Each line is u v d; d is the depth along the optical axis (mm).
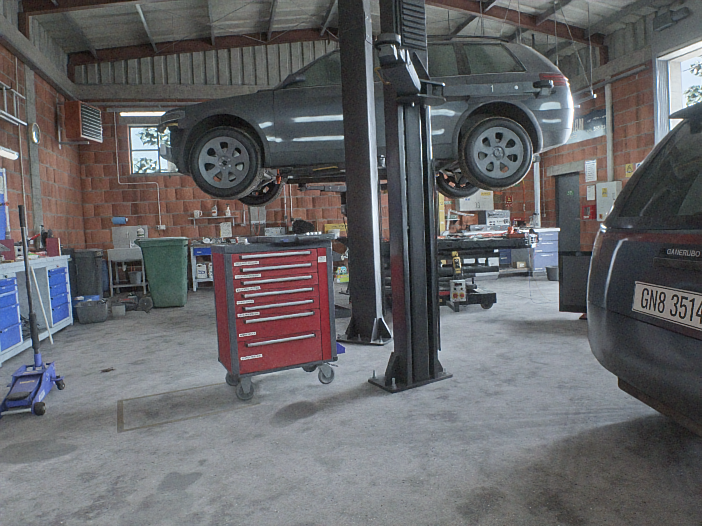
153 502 1787
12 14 6077
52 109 7240
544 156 10590
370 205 4186
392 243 2991
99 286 7321
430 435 2292
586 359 3375
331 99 4811
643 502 1617
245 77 9274
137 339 4759
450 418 2483
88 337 4940
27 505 1763
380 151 4877
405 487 1836
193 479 1959
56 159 7346
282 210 9530
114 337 4896
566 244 10283
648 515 1540
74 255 6937
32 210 6323
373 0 8211
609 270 1942
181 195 9028
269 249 2849
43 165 6792
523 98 2842
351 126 4209
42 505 1765
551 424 2330
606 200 8678
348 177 4272
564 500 1674
